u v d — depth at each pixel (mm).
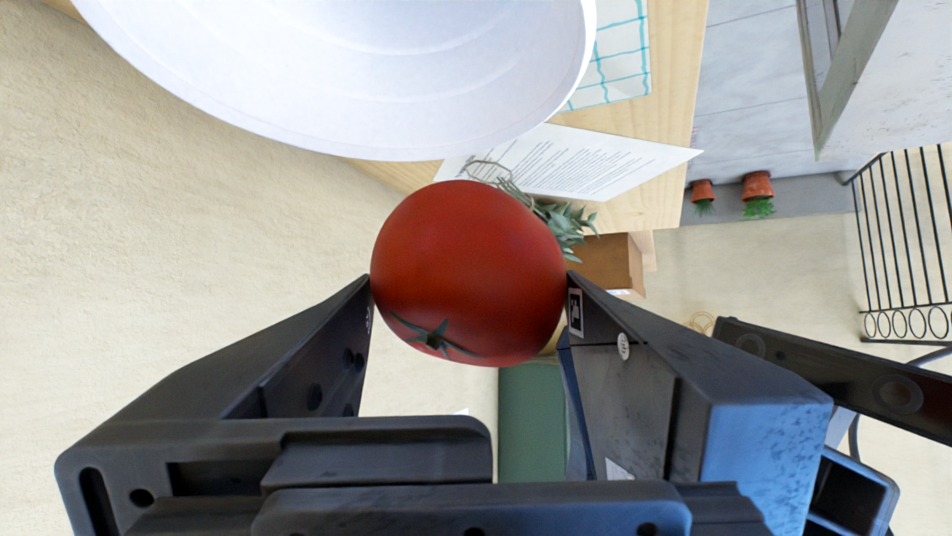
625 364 92
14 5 194
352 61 107
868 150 397
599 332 107
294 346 84
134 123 237
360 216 412
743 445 66
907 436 2222
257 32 92
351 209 401
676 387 73
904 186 2386
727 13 1293
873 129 356
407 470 53
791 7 1267
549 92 85
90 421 212
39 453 194
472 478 52
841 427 218
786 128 2007
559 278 122
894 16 230
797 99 1759
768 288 2579
